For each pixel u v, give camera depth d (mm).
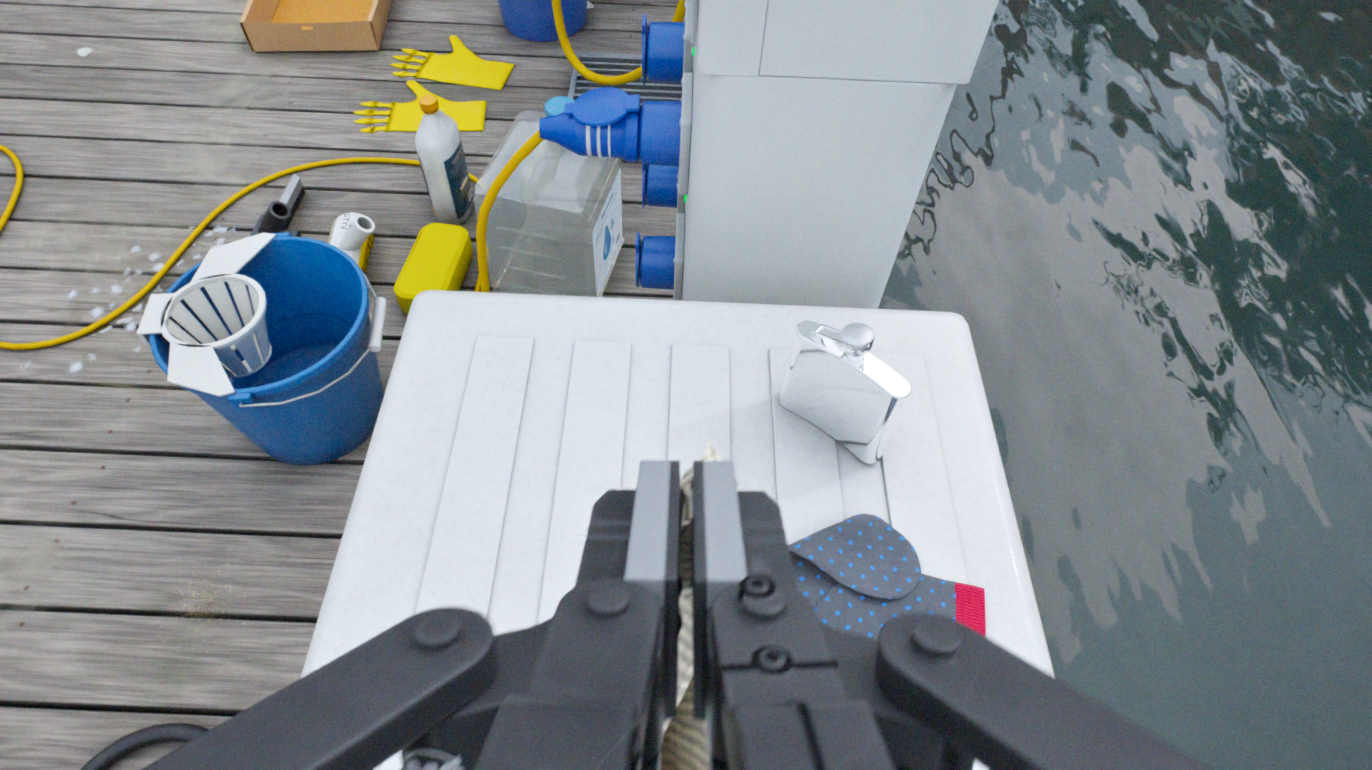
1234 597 1644
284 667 1073
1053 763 72
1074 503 1763
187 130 1731
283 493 1226
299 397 1056
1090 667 1551
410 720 79
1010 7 2994
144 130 1726
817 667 84
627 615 92
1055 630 1592
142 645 1084
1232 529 1736
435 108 1405
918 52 628
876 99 663
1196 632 1598
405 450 634
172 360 1049
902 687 84
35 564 1147
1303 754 1468
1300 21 2993
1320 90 2730
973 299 2114
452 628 88
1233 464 1834
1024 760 73
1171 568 1678
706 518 115
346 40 1892
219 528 1191
